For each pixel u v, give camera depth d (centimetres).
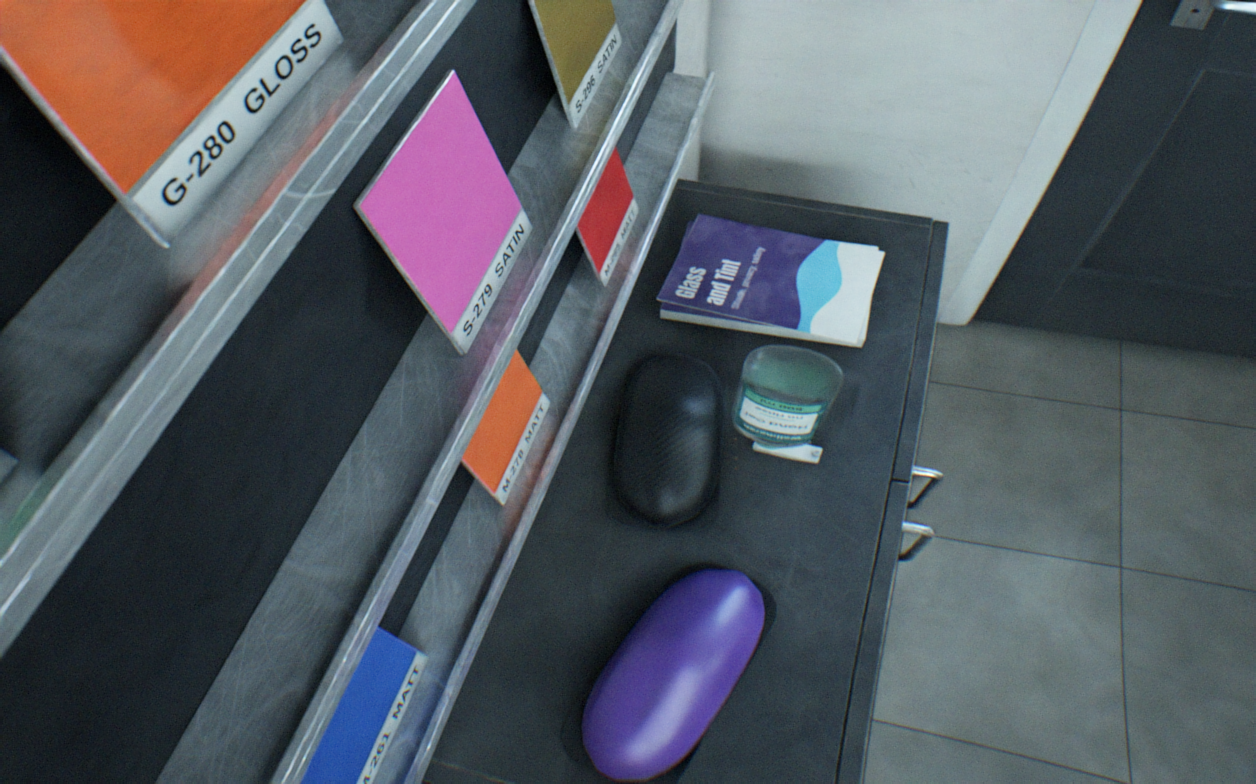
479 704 76.7
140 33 24.2
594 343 79.0
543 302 77.3
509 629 82.2
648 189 92.9
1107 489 153.5
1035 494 153.8
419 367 49.9
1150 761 120.3
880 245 119.4
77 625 27.7
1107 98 135.1
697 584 82.3
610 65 69.6
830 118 150.1
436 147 47.3
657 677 74.1
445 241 48.2
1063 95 134.8
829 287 111.9
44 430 20.9
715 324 110.1
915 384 103.2
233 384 34.8
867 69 140.8
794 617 82.5
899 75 140.1
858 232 121.3
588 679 78.4
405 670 55.0
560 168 61.6
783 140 156.6
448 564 63.4
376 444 46.1
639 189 93.0
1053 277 168.1
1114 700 126.4
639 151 97.1
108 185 23.6
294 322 38.6
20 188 23.3
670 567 87.0
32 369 22.3
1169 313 167.9
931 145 148.9
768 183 165.5
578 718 75.2
